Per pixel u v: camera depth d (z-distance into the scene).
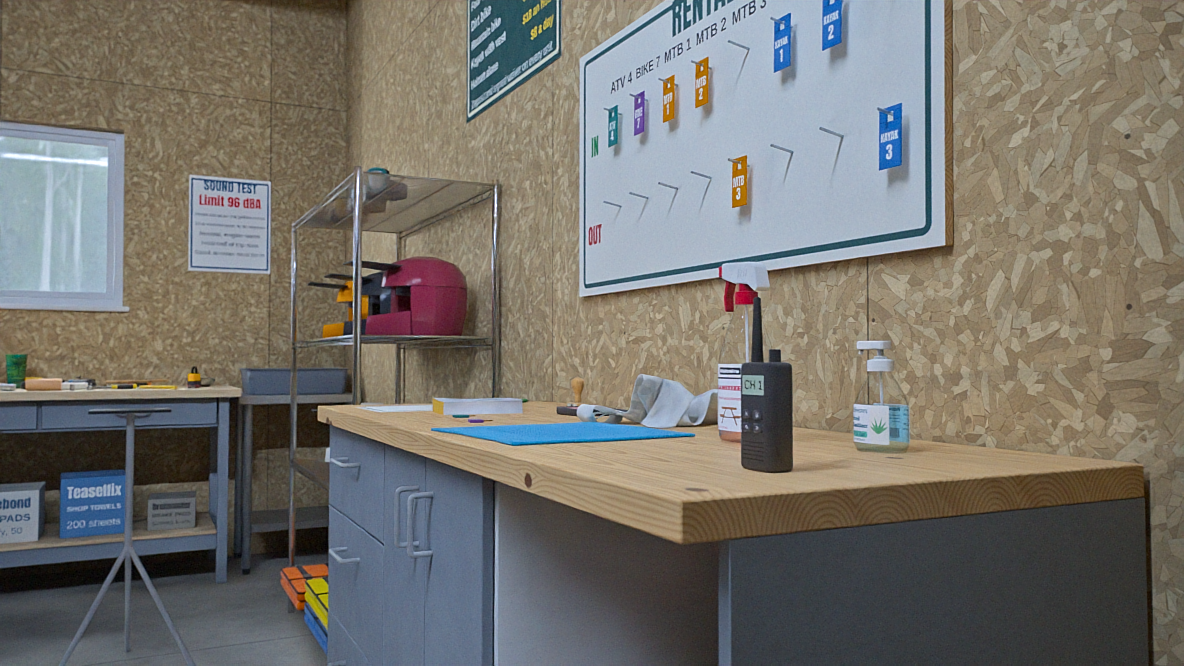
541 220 2.606
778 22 1.570
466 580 1.331
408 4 3.930
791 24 1.586
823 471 0.950
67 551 3.936
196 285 4.733
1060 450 1.136
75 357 4.482
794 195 1.572
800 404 1.578
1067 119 1.134
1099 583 0.993
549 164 2.560
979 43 1.254
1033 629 0.945
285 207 4.940
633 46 2.093
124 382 4.318
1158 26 1.037
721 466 0.992
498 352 2.861
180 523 4.236
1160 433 1.028
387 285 2.892
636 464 1.009
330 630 2.238
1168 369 1.021
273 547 4.874
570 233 2.429
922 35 1.321
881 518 0.855
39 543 3.908
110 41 4.583
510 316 2.814
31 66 4.430
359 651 1.950
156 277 4.650
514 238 2.792
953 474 0.929
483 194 3.013
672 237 1.929
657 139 1.990
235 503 4.717
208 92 4.781
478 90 3.095
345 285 3.548
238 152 4.840
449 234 3.378
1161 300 1.028
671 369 1.961
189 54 4.744
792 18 1.584
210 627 3.508
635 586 1.370
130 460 3.011
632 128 2.092
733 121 1.736
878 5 1.400
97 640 3.356
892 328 1.389
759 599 0.790
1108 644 0.997
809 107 1.540
